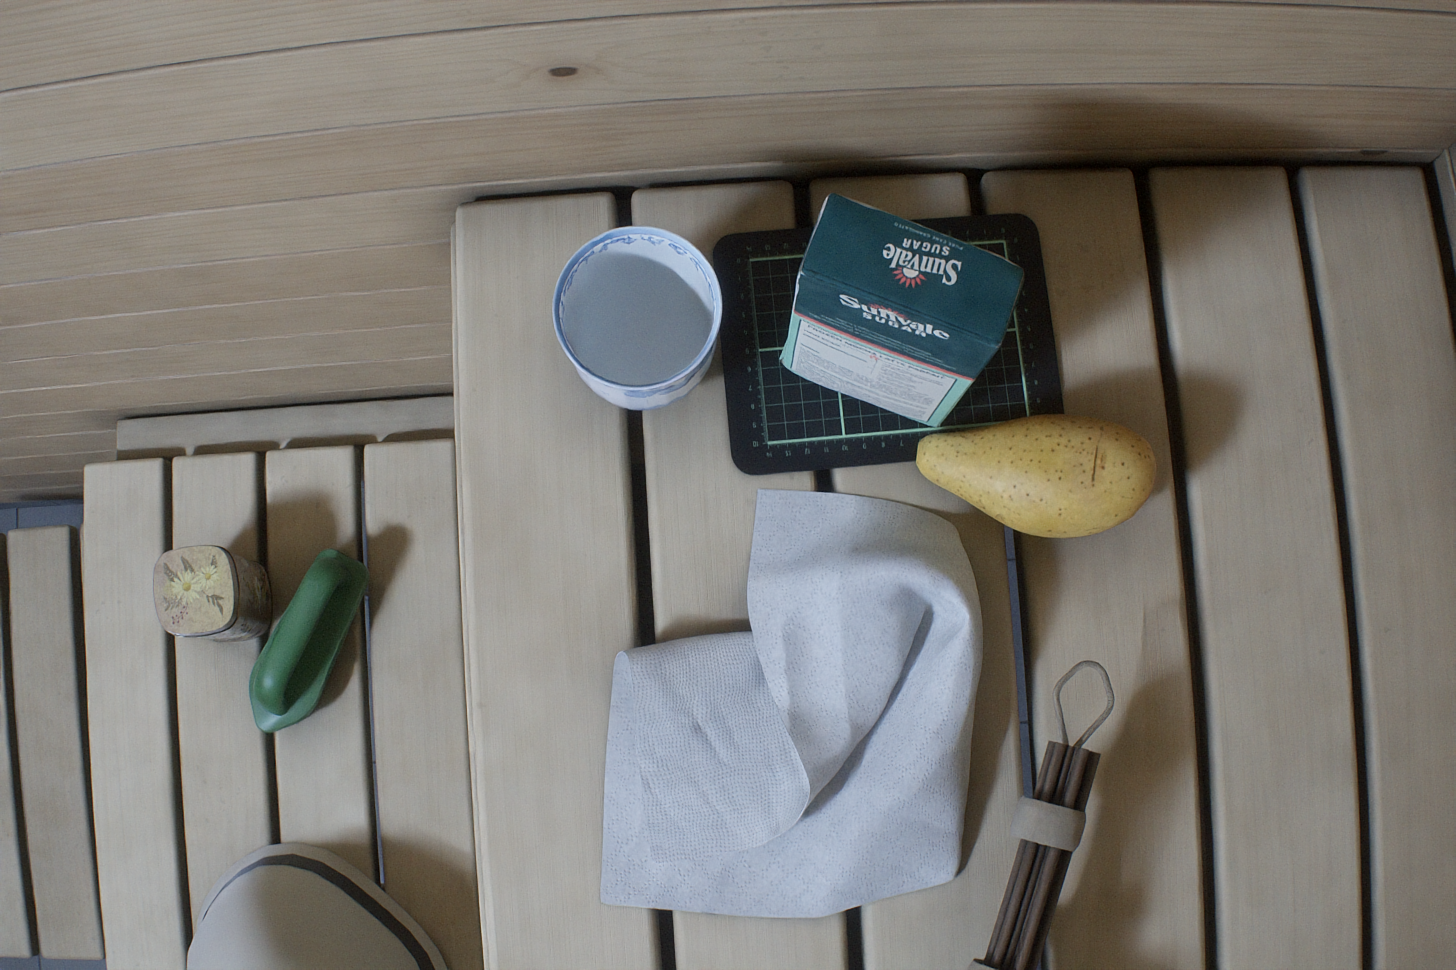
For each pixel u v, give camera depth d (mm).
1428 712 746
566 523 770
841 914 734
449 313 1039
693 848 737
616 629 760
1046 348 782
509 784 747
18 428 1295
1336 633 755
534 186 804
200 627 1104
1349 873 731
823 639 739
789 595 742
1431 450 773
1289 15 621
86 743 1473
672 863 738
